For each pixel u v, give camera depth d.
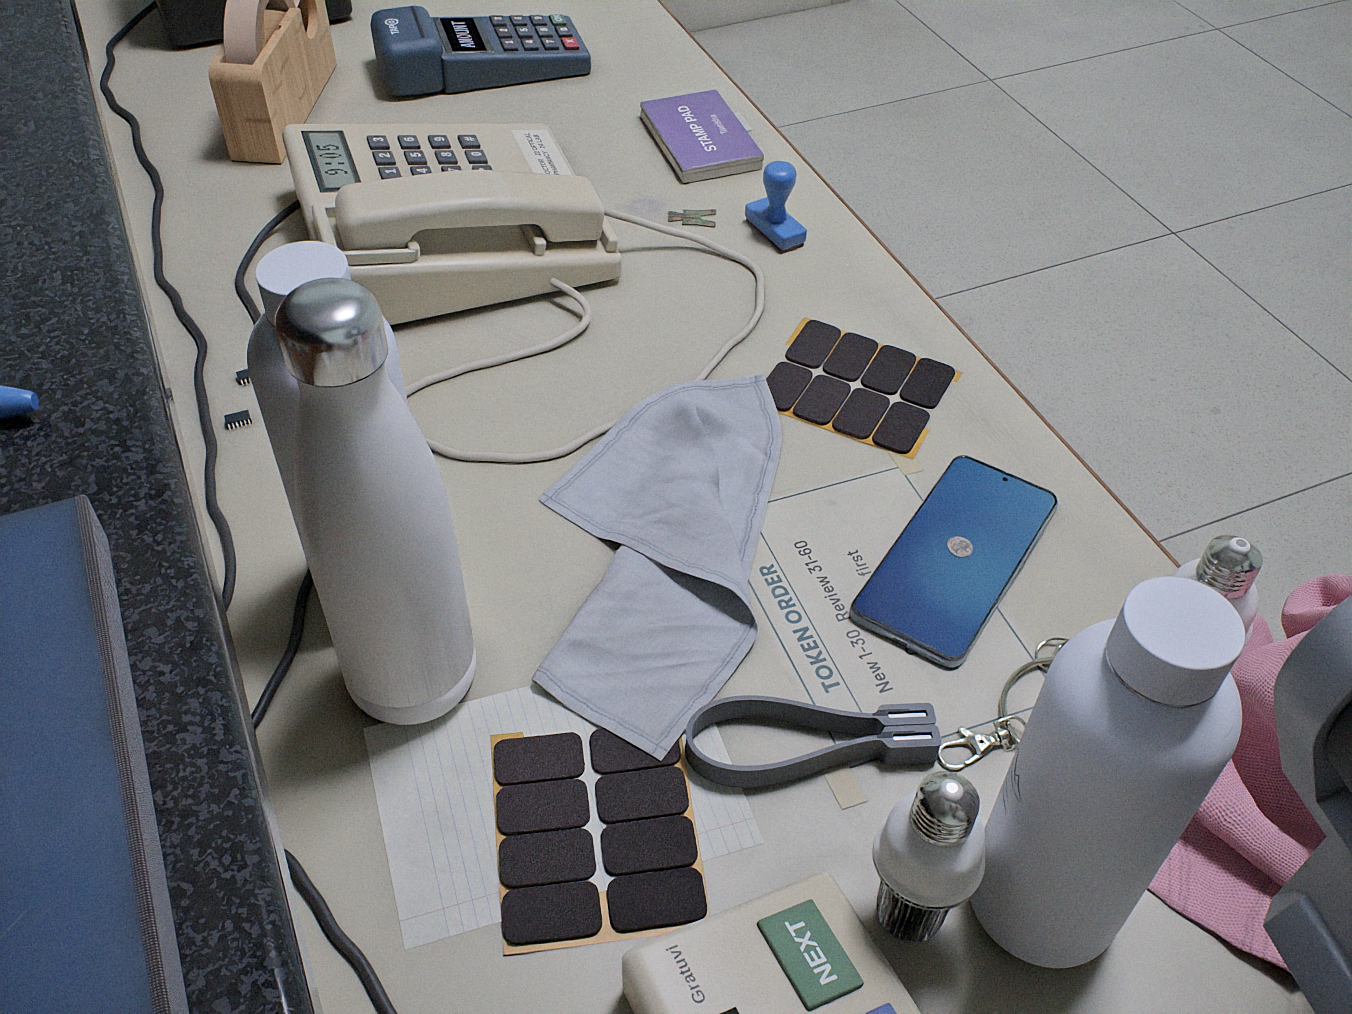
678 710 0.666
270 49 0.990
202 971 0.249
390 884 0.602
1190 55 2.740
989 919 0.573
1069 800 0.480
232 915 0.257
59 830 0.249
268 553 0.743
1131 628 0.435
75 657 0.278
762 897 0.572
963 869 0.524
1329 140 2.509
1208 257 2.237
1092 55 2.736
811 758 0.633
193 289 0.913
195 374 0.842
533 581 0.731
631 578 0.721
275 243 0.952
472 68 1.093
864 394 0.840
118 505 0.333
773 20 2.829
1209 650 0.429
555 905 0.592
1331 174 2.425
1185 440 1.917
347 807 0.630
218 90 0.981
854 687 0.682
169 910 0.254
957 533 0.748
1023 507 0.762
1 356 0.374
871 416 0.825
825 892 0.579
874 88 2.629
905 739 0.640
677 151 1.020
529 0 1.229
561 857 0.609
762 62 2.698
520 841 0.614
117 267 0.404
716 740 0.658
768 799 0.636
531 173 0.892
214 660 0.301
